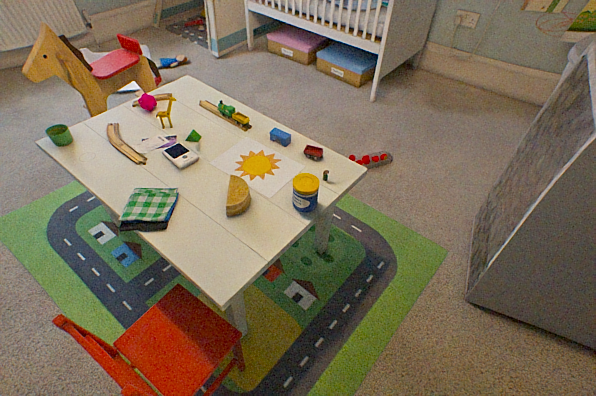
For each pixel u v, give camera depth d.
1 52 2.760
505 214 1.334
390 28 2.220
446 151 2.186
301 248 1.685
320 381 1.296
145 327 1.140
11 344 1.408
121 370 0.899
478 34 2.533
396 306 1.491
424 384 1.298
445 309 1.490
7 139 2.241
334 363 1.337
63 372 1.332
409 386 1.293
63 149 1.393
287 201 1.211
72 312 1.478
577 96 1.101
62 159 1.353
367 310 1.478
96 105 2.050
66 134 1.385
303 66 2.926
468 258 1.661
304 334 1.409
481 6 2.442
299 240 1.717
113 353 1.090
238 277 1.010
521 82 2.506
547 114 1.272
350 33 2.416
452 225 1.793
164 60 2.878
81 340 0.856
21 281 1.582
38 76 1.763
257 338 1.398
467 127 2.352
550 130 1.188
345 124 2.381
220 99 1.646
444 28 2.649
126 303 1.500
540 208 1.084
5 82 2.677
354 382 1.296
